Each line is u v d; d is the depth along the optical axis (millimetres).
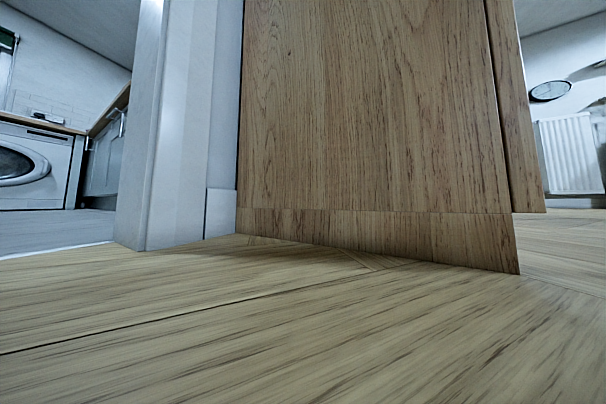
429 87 154
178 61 209
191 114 219
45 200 1058
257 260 147
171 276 116
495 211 125
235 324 70
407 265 135
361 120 184
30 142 1018
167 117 196
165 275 117
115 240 215
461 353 57
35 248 186
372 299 88
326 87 211
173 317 75
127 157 222
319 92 216
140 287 101
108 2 1191
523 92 124
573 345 60
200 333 65
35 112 1257
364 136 181
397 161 162
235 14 318
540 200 115
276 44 267
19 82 1230
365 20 192
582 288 99
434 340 62
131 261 145
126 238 193
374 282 107
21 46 1243
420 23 163
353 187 182
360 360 54
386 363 53
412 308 81
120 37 1444
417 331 66
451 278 112
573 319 73
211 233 238
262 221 247
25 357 55
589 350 58
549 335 64
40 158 1027
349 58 198
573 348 59
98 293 94
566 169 1220
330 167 198
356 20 198
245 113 292
